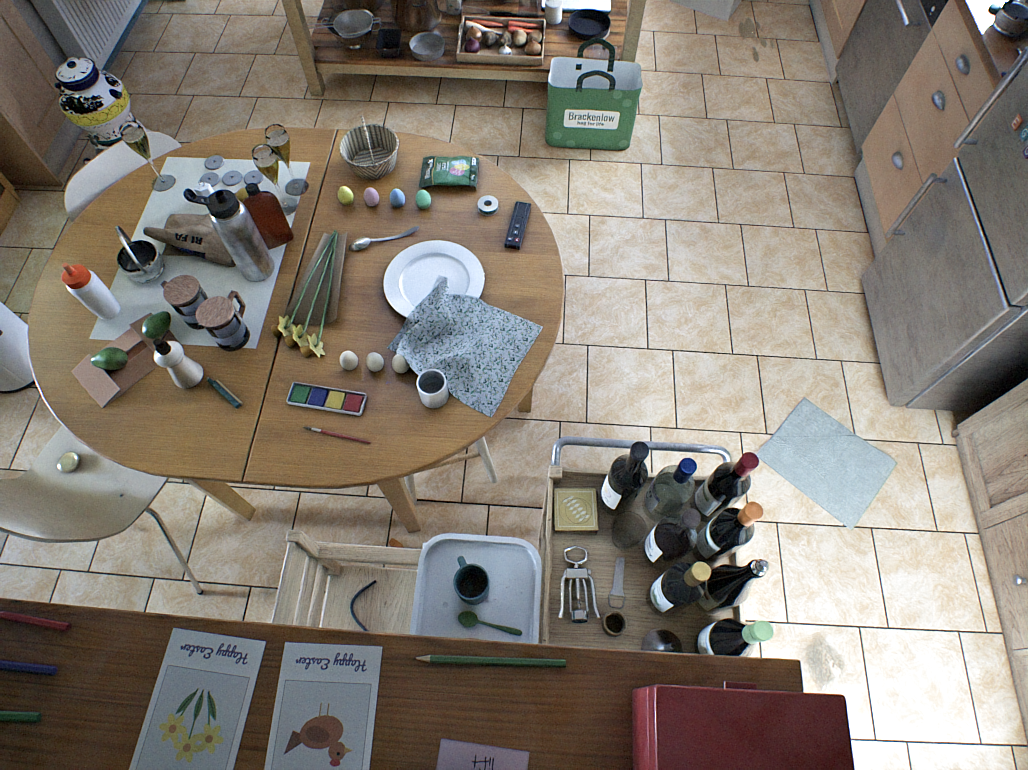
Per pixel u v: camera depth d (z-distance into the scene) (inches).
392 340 65.19
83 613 27.30
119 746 24.99
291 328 65.39
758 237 108.71
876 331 97.19
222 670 26.30
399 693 26.03
